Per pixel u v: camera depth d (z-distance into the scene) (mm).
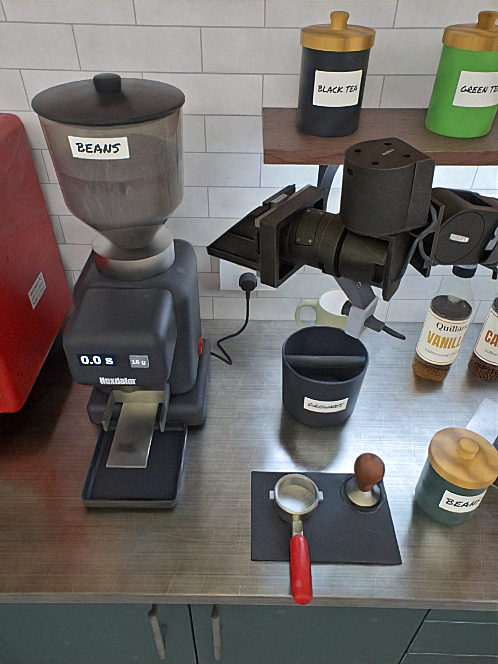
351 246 455
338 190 956
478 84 697
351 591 700
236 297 1121
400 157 402
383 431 915
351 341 936
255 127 883
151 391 832
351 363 894
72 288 1111
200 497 809
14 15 783
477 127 735
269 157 714
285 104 858
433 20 780
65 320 1154
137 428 808
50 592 697
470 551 747
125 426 811
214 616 739
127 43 803
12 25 791
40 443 888
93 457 831
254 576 714
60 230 1019
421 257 467
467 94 708
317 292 1110
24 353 856
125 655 958
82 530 765
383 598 695
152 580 709
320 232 471
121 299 716
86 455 869
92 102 609
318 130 742
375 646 914
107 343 659
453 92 716
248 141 899
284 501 794
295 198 503
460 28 701
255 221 471
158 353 670
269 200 491
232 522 776
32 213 880
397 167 389
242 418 935
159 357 675
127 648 935
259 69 824
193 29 790
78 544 748
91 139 589
